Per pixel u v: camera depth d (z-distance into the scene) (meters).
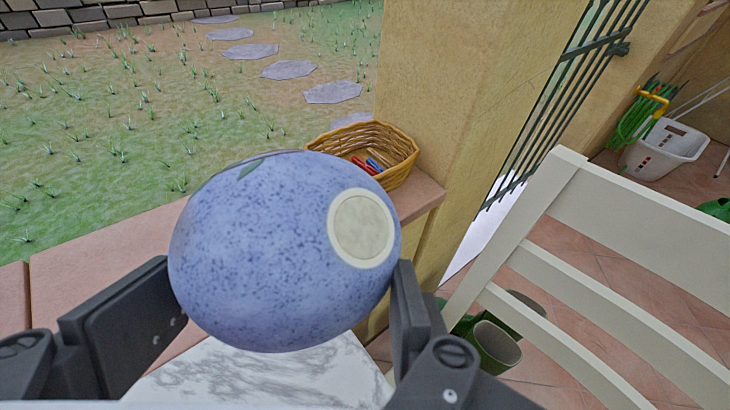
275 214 0.081
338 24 3.611
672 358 0.336
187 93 2.220
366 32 3.478
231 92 2.277
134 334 0.091
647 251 0.317
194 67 2.528
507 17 0.380
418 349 0.076
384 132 0.625
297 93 2.340
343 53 2.980
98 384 0.081
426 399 0.057
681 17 1.049
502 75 0.454
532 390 1.008
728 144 2.233
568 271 0.384
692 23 1.213
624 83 1.242
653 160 1.754
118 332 0.085
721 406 0.315
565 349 0.431
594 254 1.431
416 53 0.515
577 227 0.356
